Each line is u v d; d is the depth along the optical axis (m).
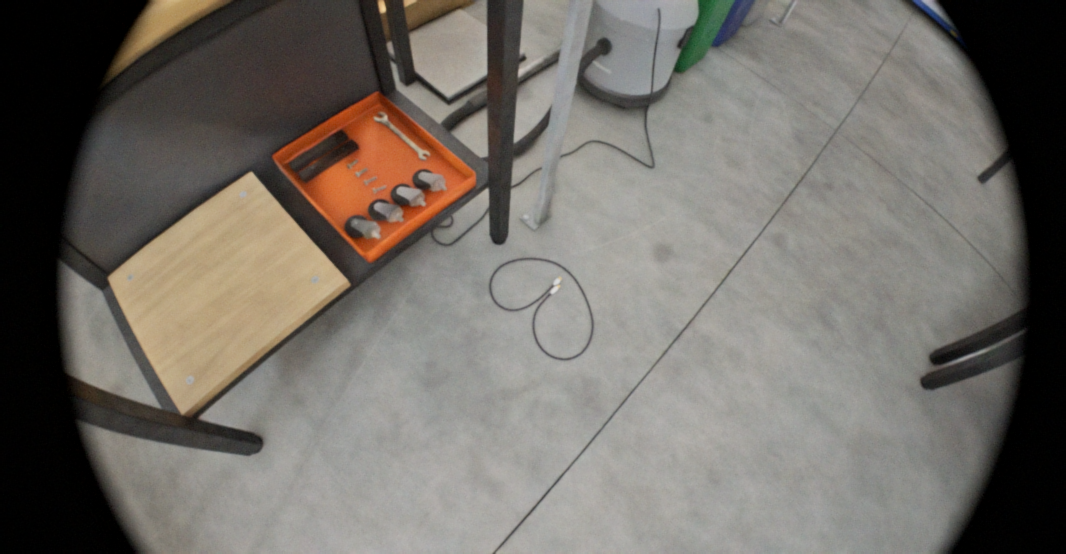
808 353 1.152
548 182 1.054
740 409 1.064
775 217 1.345
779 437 1.043
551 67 1.529
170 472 0.850
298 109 0.899
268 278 0.791
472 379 1.025
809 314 1.206
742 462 1.008
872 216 1.406
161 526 0.796
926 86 1.864
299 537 0.838
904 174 1.531
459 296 1.112
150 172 0.718
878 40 1.977
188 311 0.745
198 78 0.680
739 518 0.951
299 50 0.803
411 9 1.456
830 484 1.002
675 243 1.257
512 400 1.015
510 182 0.967
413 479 0.918
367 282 1.101
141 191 0.725
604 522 0.922
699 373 1.094
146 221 0.773
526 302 1.126
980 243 1.439
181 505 0.825
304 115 0.922
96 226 0.680
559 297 1.142
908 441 1.069
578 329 1.109
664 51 1.242
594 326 1.118
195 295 0.759
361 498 0.888
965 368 0.994
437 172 0.963
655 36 1.175
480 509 0.907
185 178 0.789
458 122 1.367
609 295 1.161
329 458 0.914
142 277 0.760
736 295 1.205
